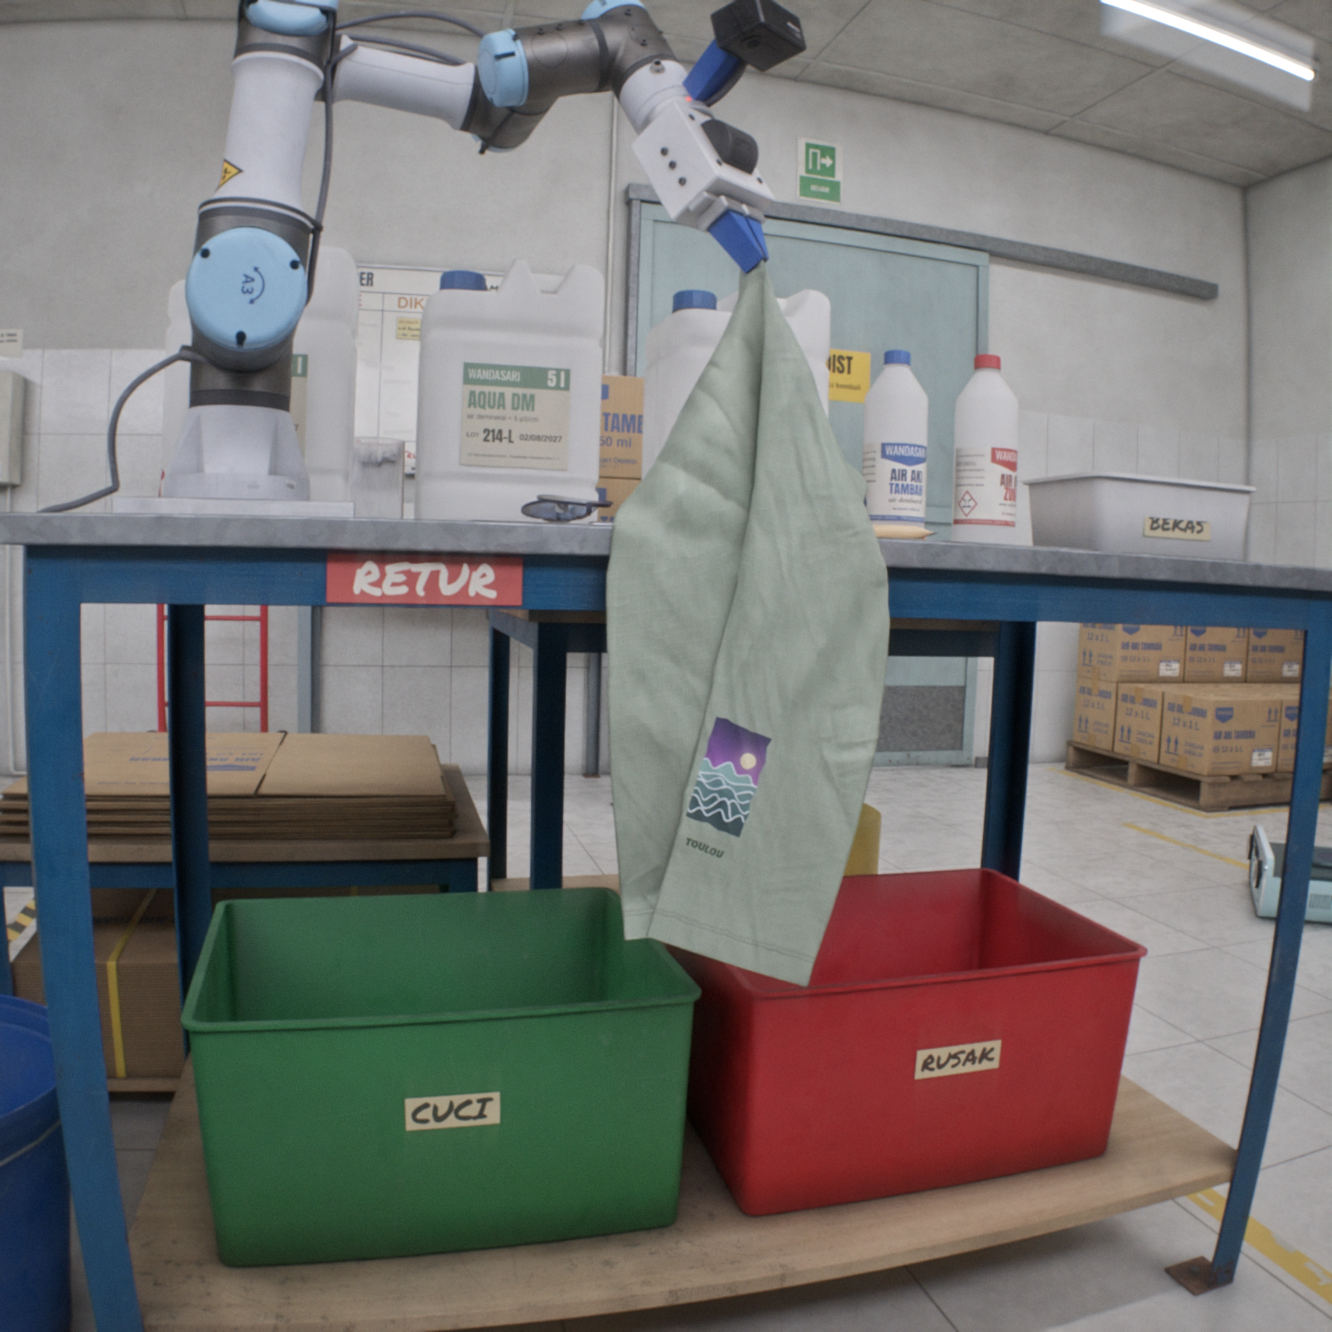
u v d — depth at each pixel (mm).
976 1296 1095
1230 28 3199
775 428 804
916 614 881
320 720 3888
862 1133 1017
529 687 4075
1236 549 1060
